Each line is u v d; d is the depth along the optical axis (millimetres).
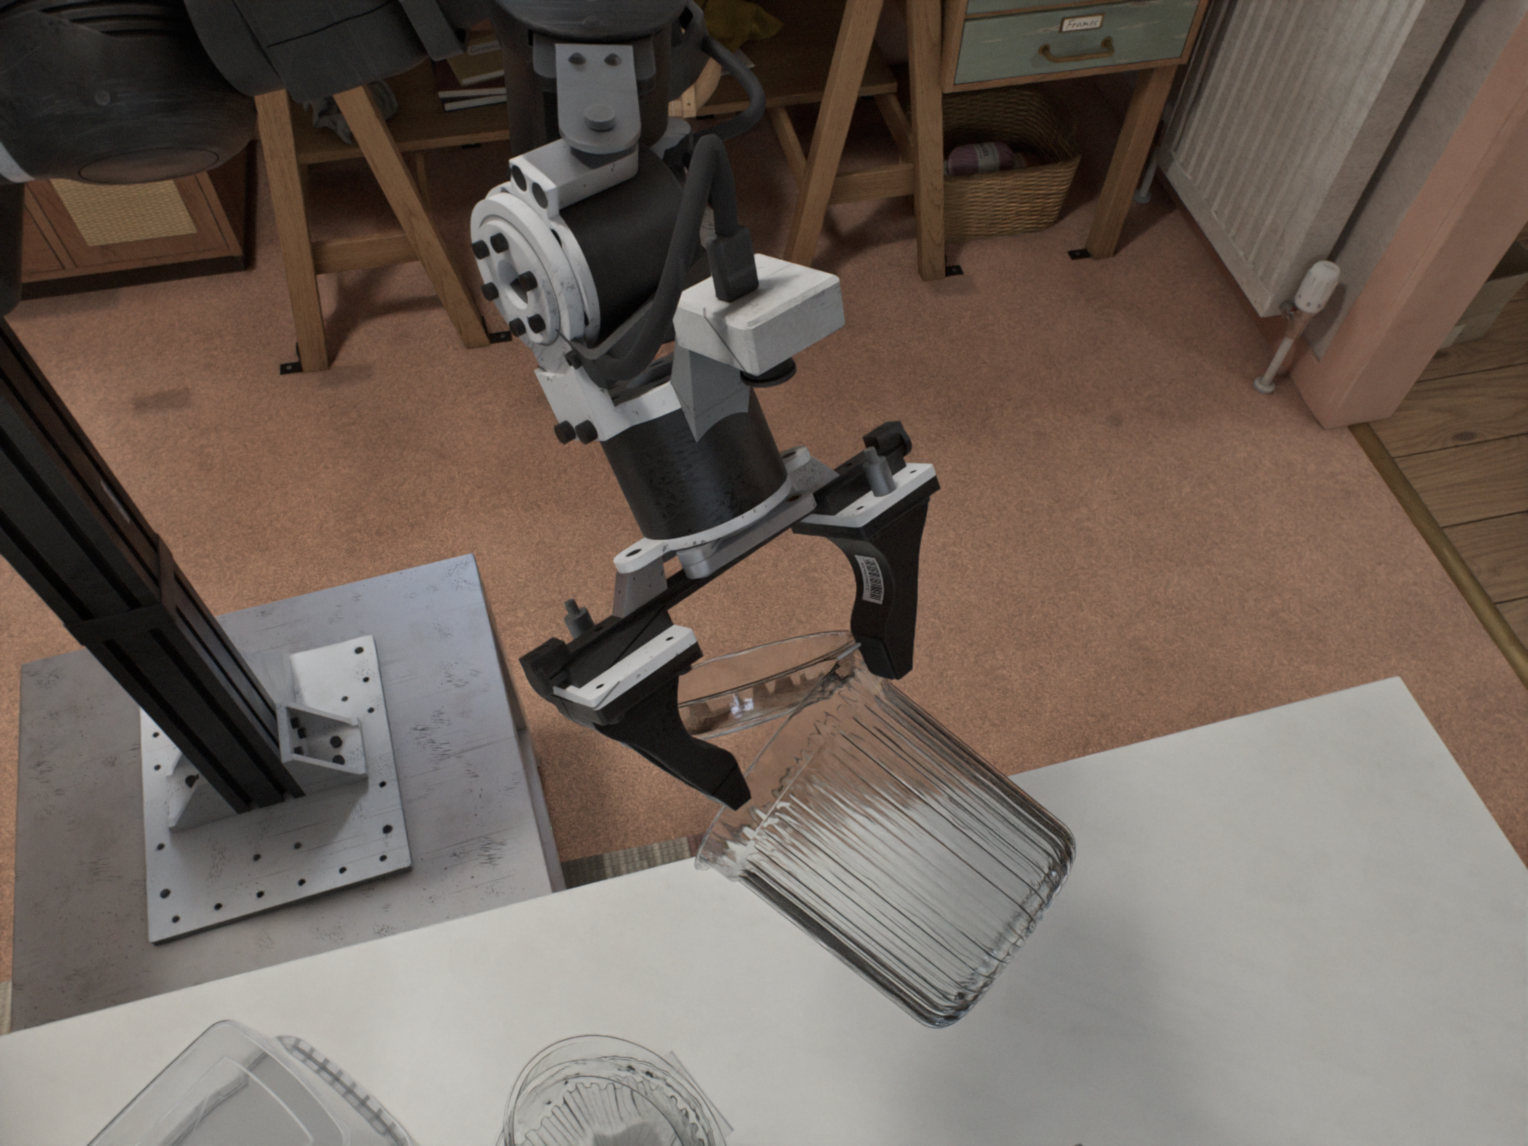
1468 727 1668
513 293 368
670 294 301
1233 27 1897
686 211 296
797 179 2029
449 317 2089
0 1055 701
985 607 1764
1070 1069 711
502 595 1756
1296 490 1908
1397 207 1741
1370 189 1790
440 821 1051
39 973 968
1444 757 836
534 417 1959
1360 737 844
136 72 482
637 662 377
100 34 476
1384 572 1819
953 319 2116
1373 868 788
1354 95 1647
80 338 2038
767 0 2241
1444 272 1707
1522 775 1627
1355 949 756
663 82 405
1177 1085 707
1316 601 1785
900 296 2147
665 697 391
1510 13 1488
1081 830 798
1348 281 1875
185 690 870
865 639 458
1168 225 2280
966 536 1839
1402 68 1580
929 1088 703
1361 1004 737
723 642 1719
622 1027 718
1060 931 758
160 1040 708
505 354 2040
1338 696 862
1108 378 2042
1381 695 864
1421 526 1867
